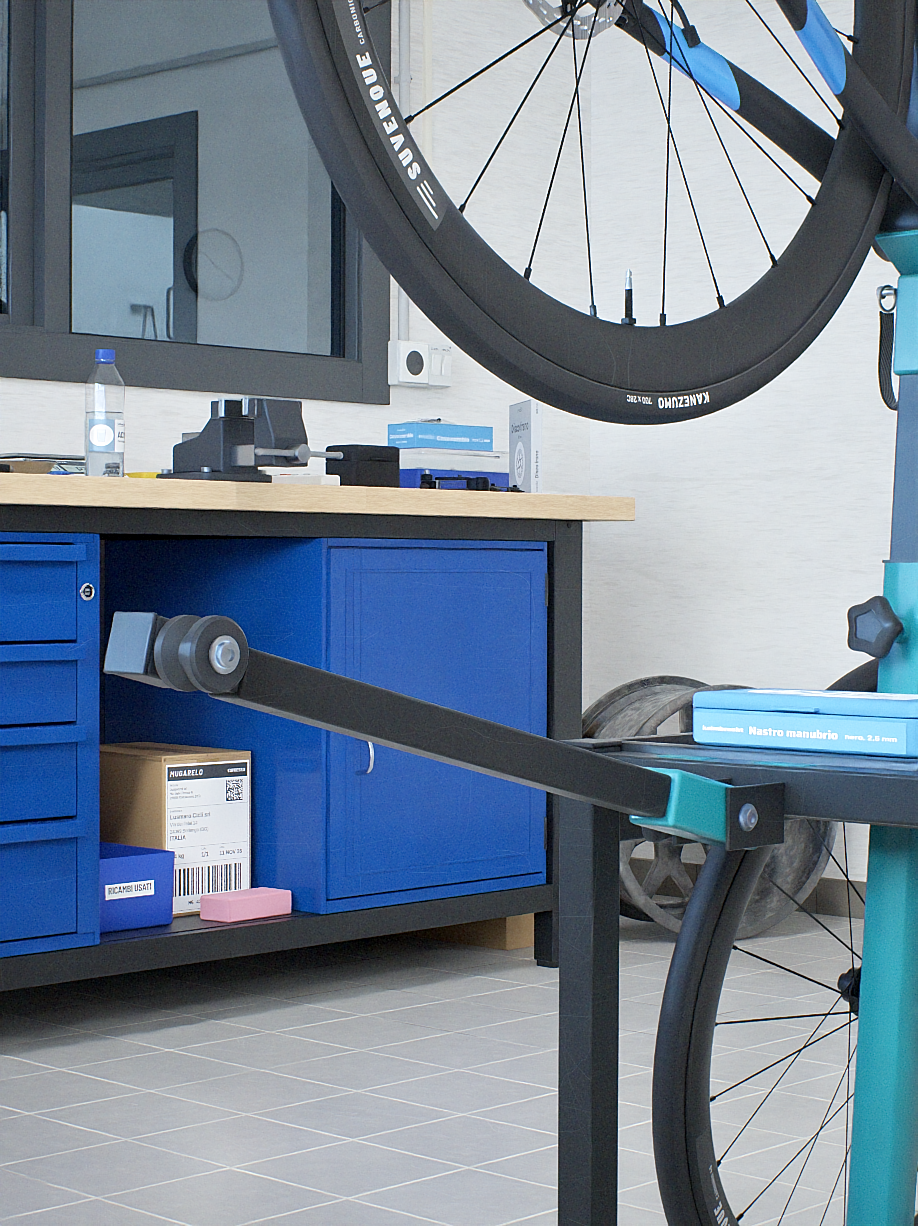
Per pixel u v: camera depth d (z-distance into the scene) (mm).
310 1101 3341
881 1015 1848
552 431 5557
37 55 4564
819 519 5204
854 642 1839
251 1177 2916
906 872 1843
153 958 3785
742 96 1773
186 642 1288
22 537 3593
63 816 3650
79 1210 2758
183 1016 3978
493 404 5412
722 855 2054
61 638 3641
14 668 3579
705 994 2055
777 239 5273
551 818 4472
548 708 4475
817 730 1754
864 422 5121
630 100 5558
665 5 5483
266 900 4010
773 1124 3206
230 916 3946
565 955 1860
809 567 5223
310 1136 3132
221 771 4077
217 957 3880
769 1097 3373
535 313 1533
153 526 3774
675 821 1634
